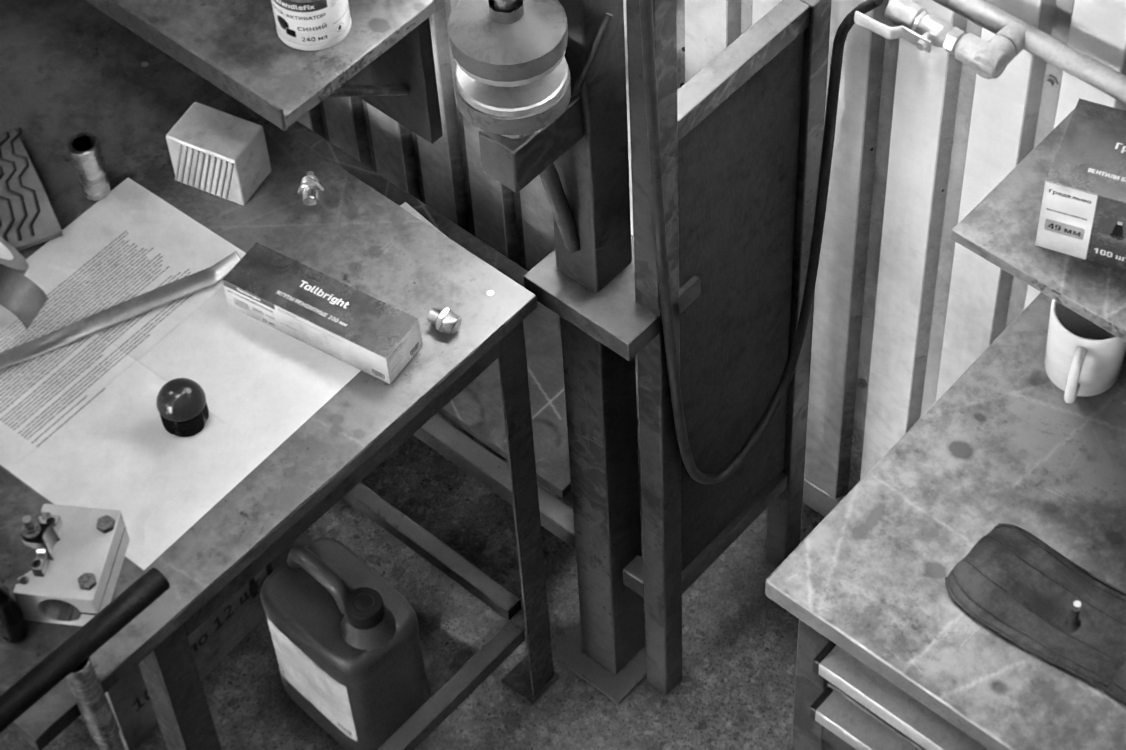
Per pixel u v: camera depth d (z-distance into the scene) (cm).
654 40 228.2
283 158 275.1
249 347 257.6
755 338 285.5
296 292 256.5
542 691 321.0
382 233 267.7
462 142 345.8
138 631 235.3
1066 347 240.6
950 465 240.5
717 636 326.5
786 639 326.1
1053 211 221.7
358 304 255.4
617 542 300.1
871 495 238.3
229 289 258.5
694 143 247.3
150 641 235.0
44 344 257.1
